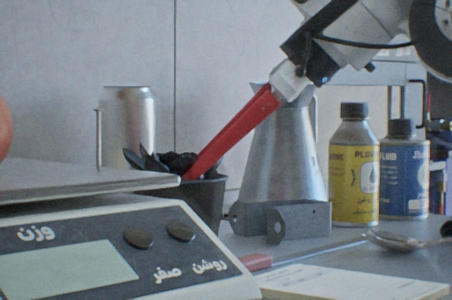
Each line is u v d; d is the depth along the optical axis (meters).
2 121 0.662
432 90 3.164
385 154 1.134
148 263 0.615
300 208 0.990
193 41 1.214
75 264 0.581
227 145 0.870
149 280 0.599
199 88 1.227
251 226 1.007
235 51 1.280
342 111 1.084
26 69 1.010
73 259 0.584
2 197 0.596
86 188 0.646
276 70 0.875
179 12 1.190
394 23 0.861
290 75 0.860
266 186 1.187
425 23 0.762
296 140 1.194
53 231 0.602
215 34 1.246
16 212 0.636
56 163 0.809
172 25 1.182
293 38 0.883
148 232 0.647
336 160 1.076
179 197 0.873
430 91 3.153
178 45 1.192
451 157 2.279
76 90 1.066
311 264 0.850
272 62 1.346
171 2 1.178
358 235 1.018
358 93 2.111
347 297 0.682
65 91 1.053
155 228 0.655
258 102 0.851
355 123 1.077
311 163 1.202
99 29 1.088
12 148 1.001
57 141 1.048
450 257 0.888
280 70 0.860
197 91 1.225
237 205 1.015
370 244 0.960
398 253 0.908
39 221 0.607
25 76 1.010
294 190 1.182
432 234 1.027
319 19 0.851
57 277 0.563
